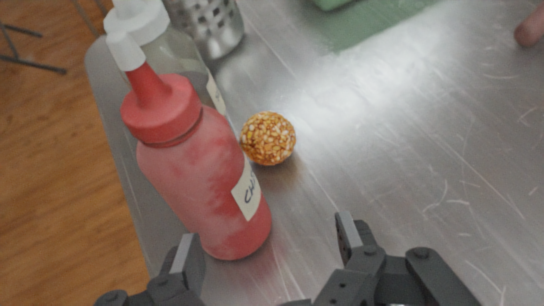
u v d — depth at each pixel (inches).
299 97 18.10
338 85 18.01
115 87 21.20
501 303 11.82
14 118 71.94
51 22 88.30
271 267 13.89
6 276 53.31
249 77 19.53
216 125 11.10
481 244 12.89
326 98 17.73
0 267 54.34
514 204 13.38
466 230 13.23
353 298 5.82
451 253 12.92
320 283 13.24
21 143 67.70
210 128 10.91
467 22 18.52
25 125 70.14
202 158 10.72
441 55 17.72
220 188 11.49
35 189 61.06
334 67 18.70
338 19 20.54
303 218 14.67
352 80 18.00
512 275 12.18
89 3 89.30
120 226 54.01
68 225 55.92
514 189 13.67
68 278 51.20
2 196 61.74
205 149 10.73
